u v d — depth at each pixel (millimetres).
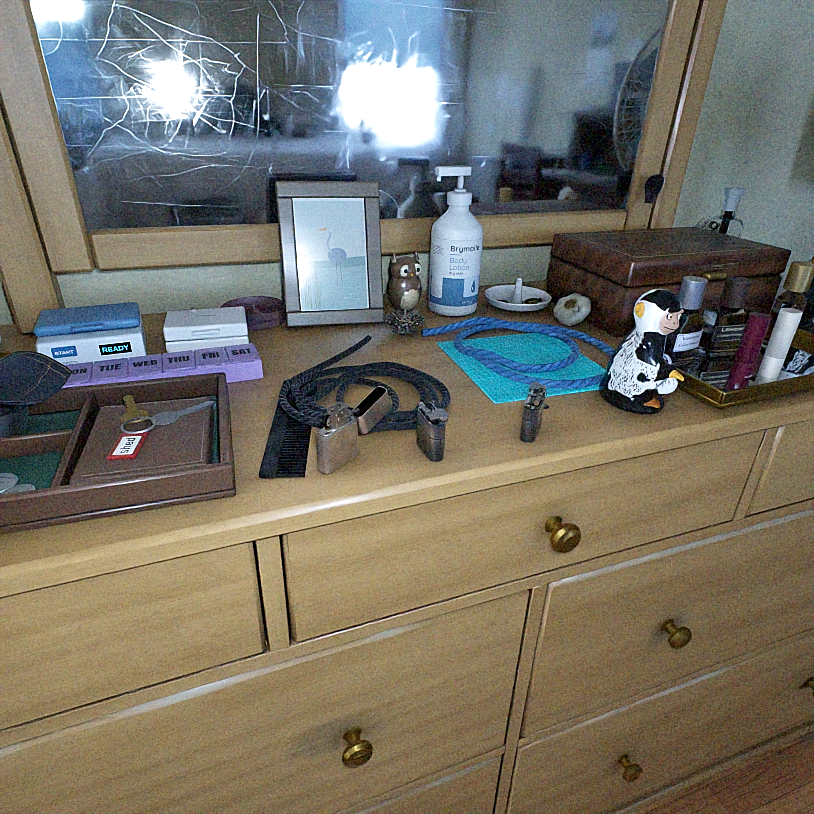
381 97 725
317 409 514
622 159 891
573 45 784
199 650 451
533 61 774
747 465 612
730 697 880
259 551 430
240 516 399
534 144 828
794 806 1004
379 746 602
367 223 720
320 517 418
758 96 1016
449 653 573
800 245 1224
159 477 393
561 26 767
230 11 632
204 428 457
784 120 1060
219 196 709
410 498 441
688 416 548
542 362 653
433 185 801
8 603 374
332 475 445
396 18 692
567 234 832
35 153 620
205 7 622
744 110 1018
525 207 868
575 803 851
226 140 685
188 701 472
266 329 730
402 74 722
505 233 867
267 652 484
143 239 694
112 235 680
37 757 441
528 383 594
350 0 667
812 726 1060
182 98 651
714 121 1006
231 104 670
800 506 695
